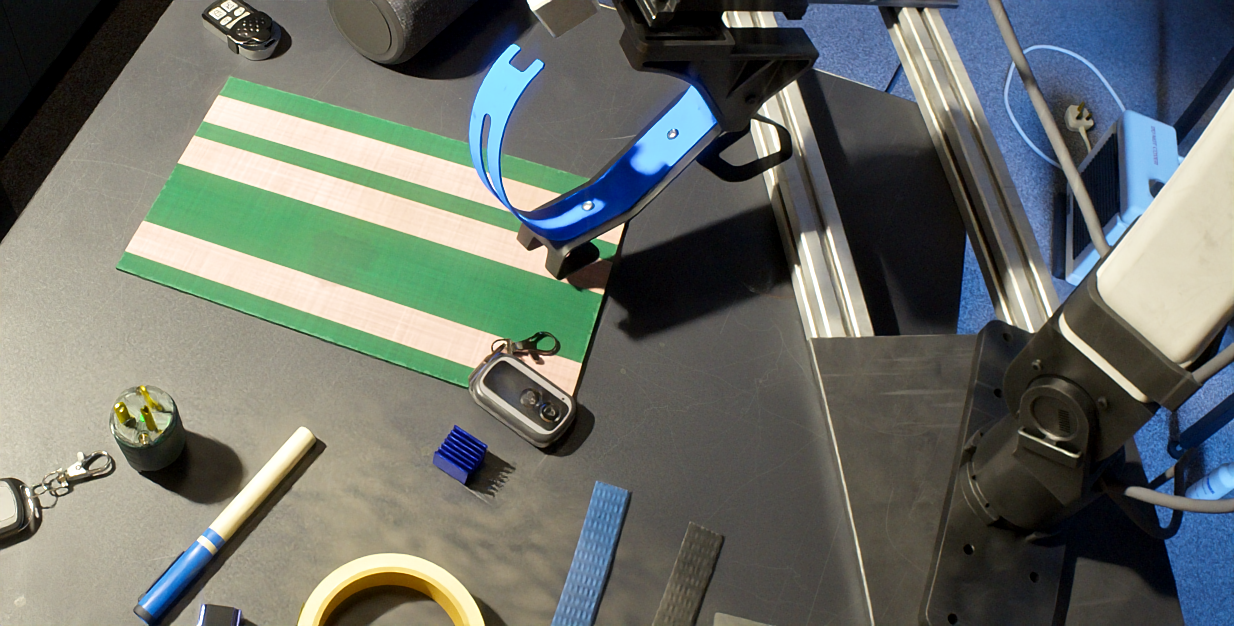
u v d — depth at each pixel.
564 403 0.586
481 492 0.577
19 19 1.708
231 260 0.664
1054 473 0.435
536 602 0.543
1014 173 1.722
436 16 0.710
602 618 0.536
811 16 1.943
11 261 0.677
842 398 0.555
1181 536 1.346
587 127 0.713
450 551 0.560
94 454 0.598
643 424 0.594
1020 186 1.706
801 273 0.628
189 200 0.691
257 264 0.662
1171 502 0.394
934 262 0.640
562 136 0.709
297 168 0.701
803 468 0.573
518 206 0.676
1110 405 0.398
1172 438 1.432
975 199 0.638
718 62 0.512
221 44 0.771
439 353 0.622
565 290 0.640
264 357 0.630
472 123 0.563
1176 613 0.471
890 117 0.706
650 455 0.583
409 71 0.748
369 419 0.605
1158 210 0.348
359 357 0.627
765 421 0.590
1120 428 0.398
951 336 0.571
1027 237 0.611
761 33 0.495
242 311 0.645
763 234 0.659
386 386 0.616
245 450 0.598
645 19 0.479
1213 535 1.339
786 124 0.675
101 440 0.606
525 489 0.577
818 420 0.588
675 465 0.579
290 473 0.590
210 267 0.662
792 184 0.642
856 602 0.529
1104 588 0.484
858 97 0.717
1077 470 0.421
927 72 0.694
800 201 0.635
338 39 0.768
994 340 0.557
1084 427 0.407
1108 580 0.486
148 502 0.584
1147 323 0.369
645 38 0.476
